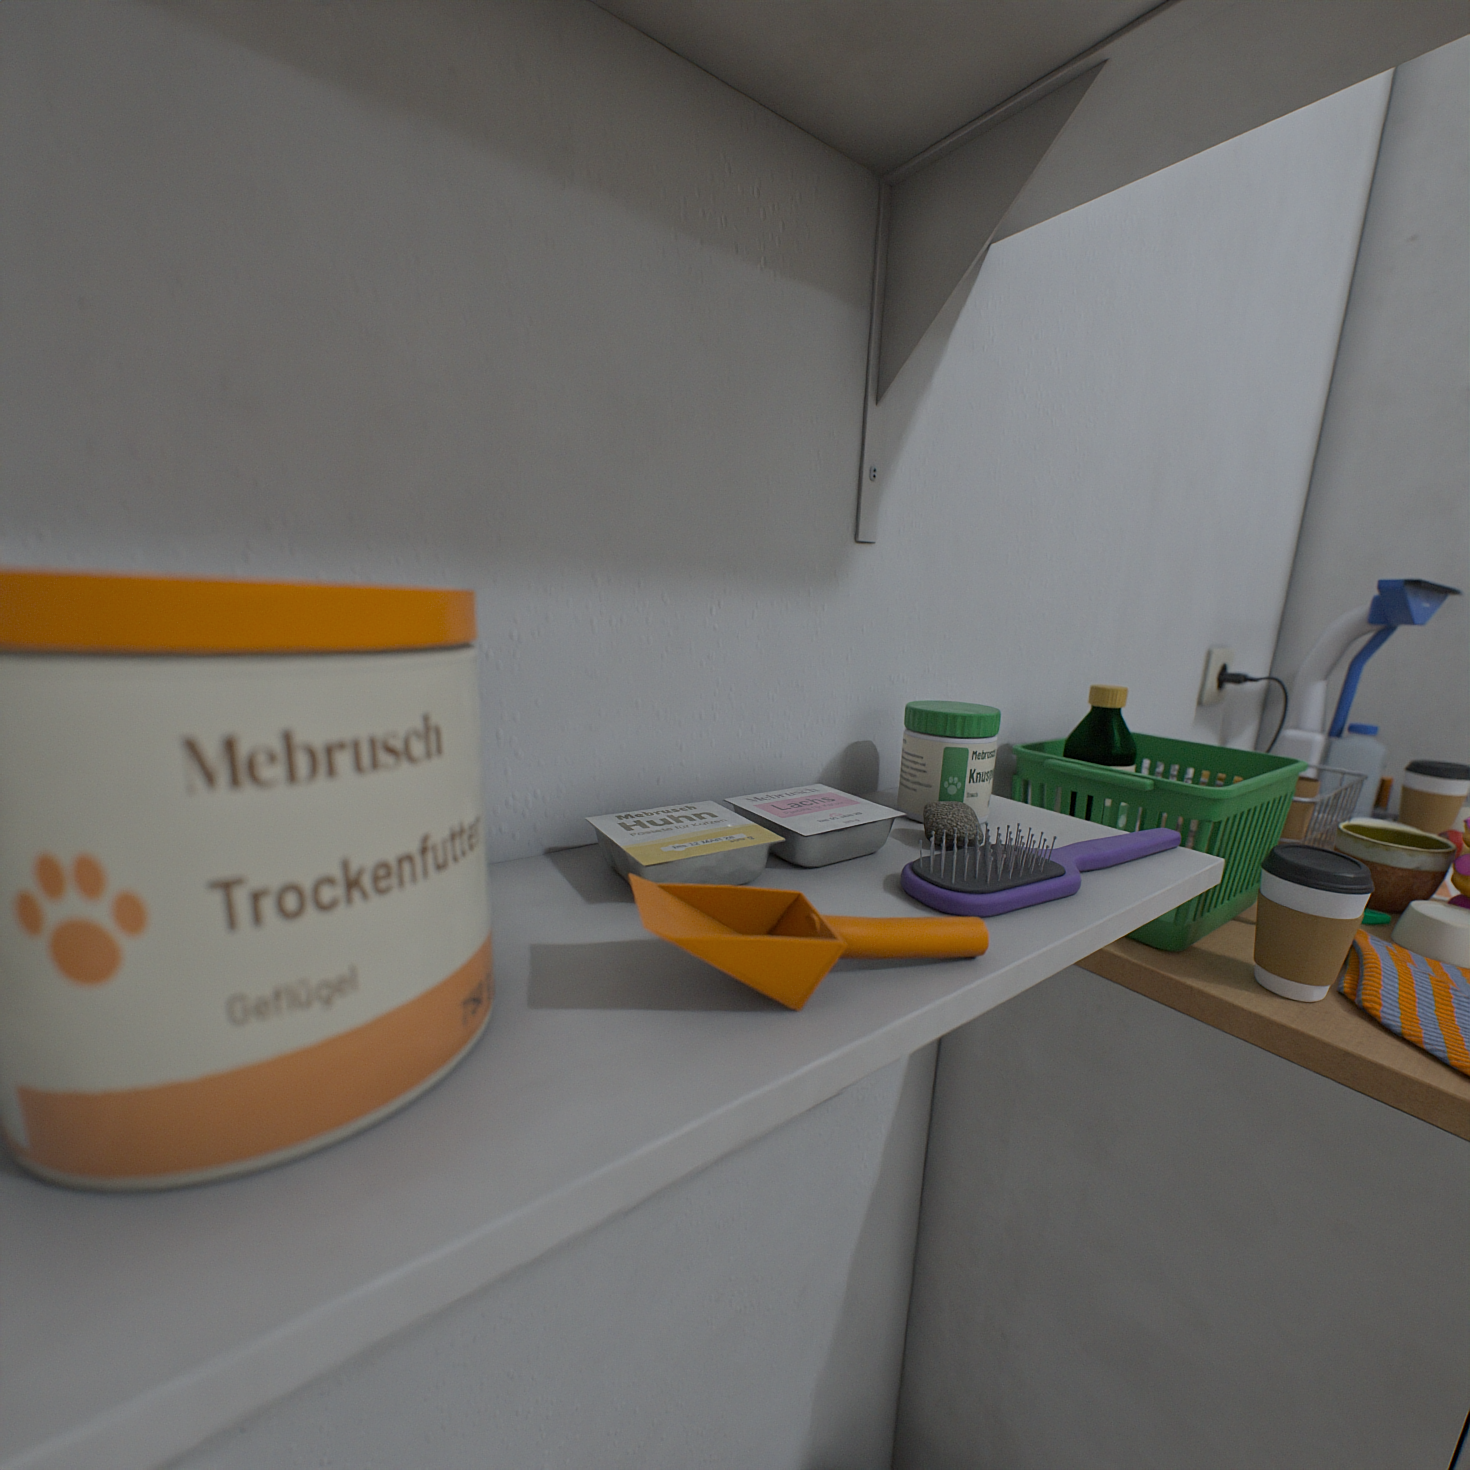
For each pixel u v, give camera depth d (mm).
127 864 153
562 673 397
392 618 178
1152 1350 579
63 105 243
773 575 475
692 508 427
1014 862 390
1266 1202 499
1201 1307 543
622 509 399
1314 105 831
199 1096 169
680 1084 219
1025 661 689
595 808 427
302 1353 145
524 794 397
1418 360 968
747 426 439
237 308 281
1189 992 526
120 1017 160
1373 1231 451
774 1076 225
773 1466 704
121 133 252
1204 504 867
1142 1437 594
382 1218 168
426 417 330
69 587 139
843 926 282
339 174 292
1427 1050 448
